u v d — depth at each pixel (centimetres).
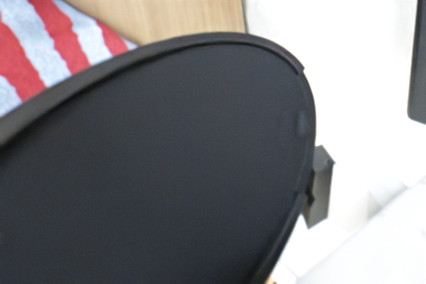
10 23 15.5
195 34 5.6
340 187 6.2
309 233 46.5
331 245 43.2
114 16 22.4
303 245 49.0
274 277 57.8
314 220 5.9
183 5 28.7
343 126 34.1
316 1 31.3
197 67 5.4
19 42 16.5
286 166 5.8
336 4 29.6
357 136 33.1
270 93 6.6
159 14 26.2
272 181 5.4
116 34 21.9
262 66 6.8
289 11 34.6
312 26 32.8
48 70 18.0
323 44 32.5
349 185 6.1
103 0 21.5
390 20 26.1
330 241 43.1
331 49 31.9
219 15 33.9
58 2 18.0
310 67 35.0
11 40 16.0
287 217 5.0
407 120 28.0
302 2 32.8
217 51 6.0
